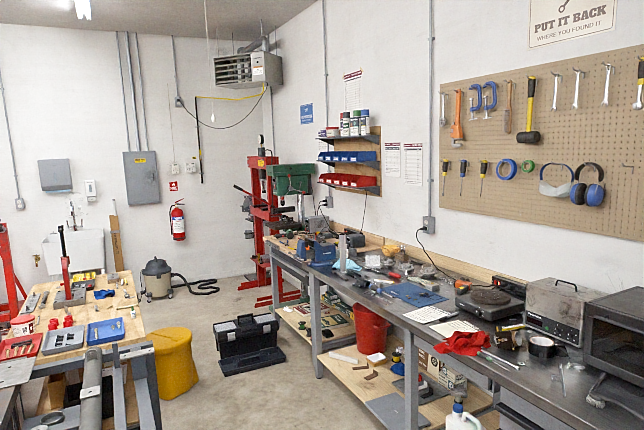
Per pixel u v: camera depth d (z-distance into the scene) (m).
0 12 4.026
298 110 4.670
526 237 2.258
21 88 4.506
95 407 1.620
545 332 1.813
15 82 4.477
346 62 3.679
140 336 2.333
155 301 4.964
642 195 1.724
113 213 5.057
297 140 4.779
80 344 2.209
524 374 1.532
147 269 4.924
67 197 4.824
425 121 2.864
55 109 4.665
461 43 2.514
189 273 5.550
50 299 2.977
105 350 2.176
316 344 3.144
